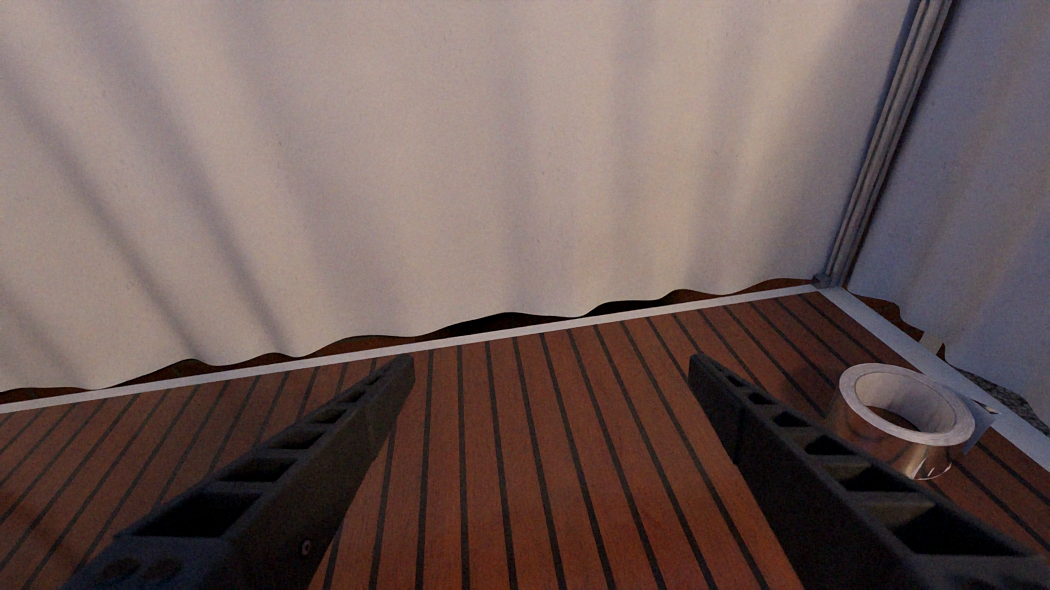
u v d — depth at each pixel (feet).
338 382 1.927
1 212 1.603
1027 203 1.480
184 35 1.406
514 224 1.966
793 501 0.275
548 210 1.901
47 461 1.689
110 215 1.672
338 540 1.349
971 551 0.211
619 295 2.250
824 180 2.012
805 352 1.855
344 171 1.696
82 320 1.864
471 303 2.181
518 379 1.856
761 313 2.090
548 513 1.368
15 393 2.231
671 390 1.741
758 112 1.776
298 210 1.802
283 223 1.809
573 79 1.638
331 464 0.305
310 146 1.638
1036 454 1.405
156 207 1.699
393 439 1.649
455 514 1.389
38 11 1.348
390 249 1.894
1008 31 1.484
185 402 1.898
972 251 1.681
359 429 0.351
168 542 0.209
